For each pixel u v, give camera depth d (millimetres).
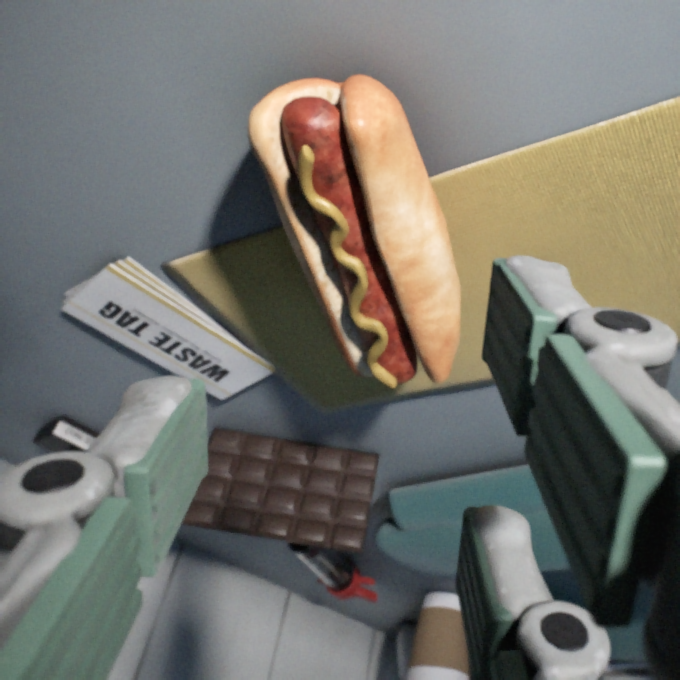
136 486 98
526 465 460
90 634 79
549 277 110
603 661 104
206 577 677
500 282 114
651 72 238
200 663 642
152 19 243
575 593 602
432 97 255
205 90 264
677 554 59
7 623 72
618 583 65
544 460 84
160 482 101
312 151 224
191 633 645
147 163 296
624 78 241
